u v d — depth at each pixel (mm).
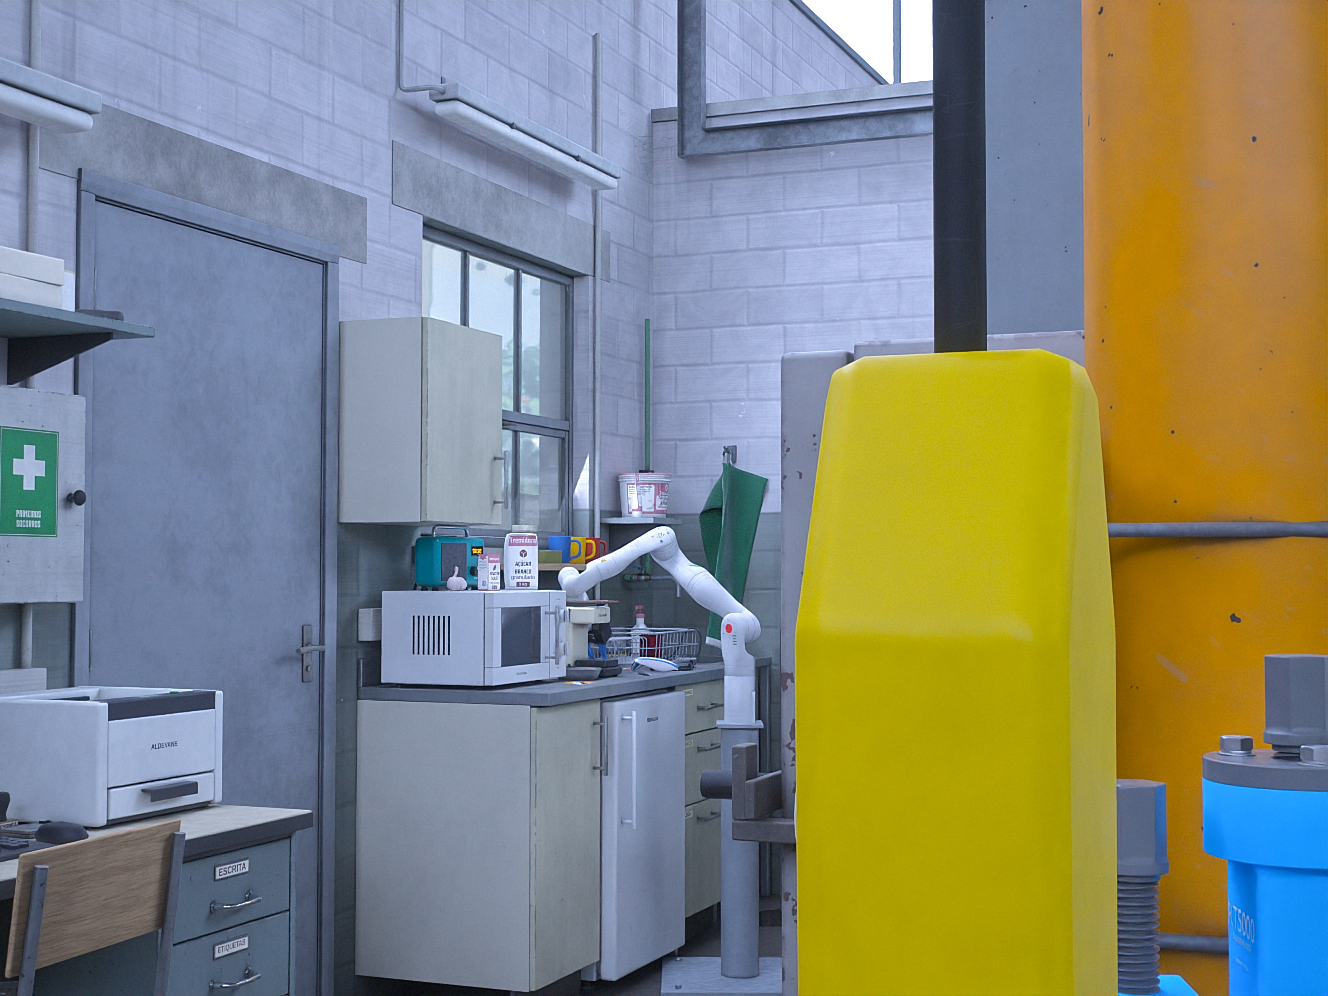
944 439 315
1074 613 304
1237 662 871
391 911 4971
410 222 5355
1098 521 329
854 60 9764
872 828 303
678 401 7026
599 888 5187
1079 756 306
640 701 5383
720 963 5553
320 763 4868
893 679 302
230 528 4514
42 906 2596
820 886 307
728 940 5369
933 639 299
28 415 3652
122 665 4126
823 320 6812
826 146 6834
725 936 5378
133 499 4170
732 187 6974
